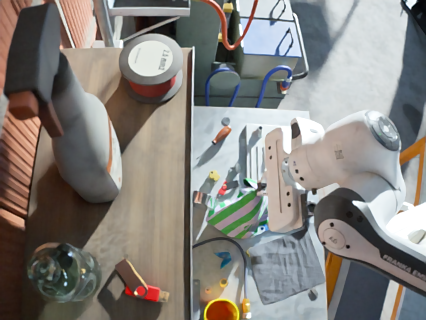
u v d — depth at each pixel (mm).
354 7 2548
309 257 942
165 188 441
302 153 552
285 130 643
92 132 319
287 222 595
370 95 2240
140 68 441
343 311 1425
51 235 404
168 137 466
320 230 457
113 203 427
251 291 898
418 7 2651
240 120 1072
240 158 1028
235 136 1051
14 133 377
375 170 479
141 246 413
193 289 789
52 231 406
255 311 880
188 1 788
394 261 400
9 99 187
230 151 1033
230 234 911
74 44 597
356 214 420
